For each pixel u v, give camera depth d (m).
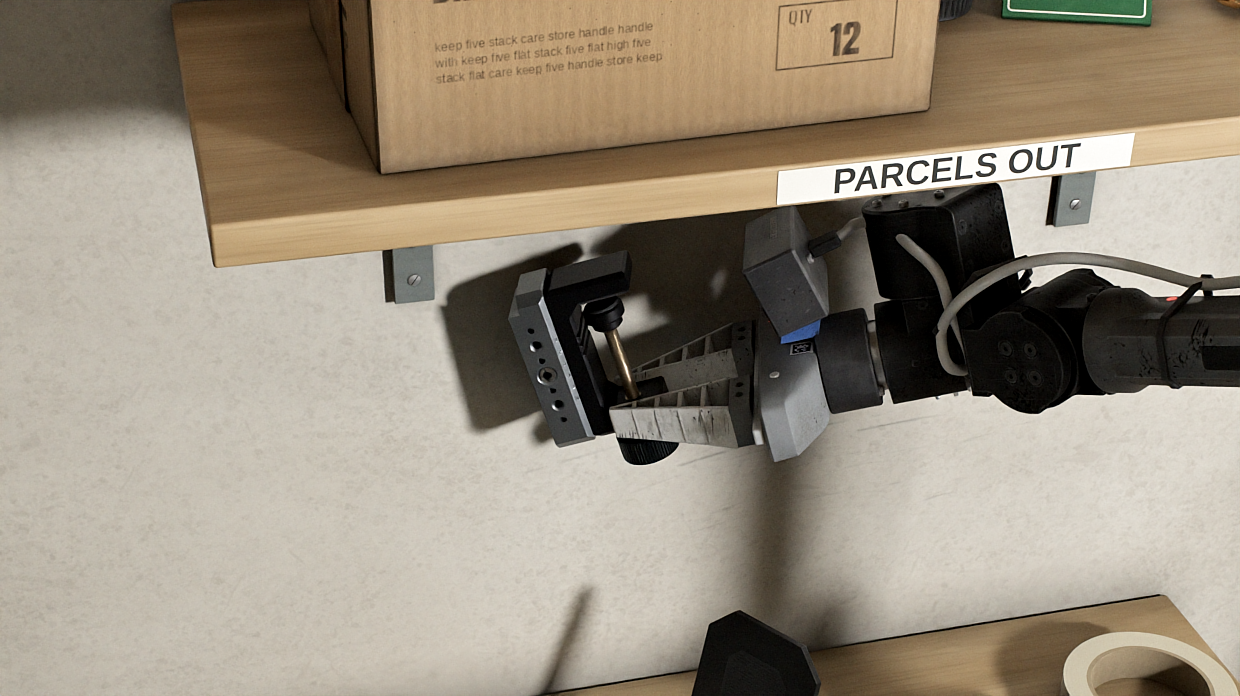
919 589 1.341
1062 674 1.318
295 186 0.816
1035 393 1.024
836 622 1.337
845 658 1.332
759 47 0.846
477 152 0.832
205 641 1.213
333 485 1.180
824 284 1.091
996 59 0.944
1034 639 1.351
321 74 0.924
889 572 1.327
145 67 1.024
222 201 0.803
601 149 0.851
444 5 0.796
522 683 1.294
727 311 1.190
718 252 1.167
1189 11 1.001
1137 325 0.980
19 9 0.993
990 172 0.864
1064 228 1.222
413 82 0.808
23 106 1.018
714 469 1.246
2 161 1.030
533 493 1.220
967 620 1.367
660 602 1.289
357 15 0.814
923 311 1.076
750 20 0.839
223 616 1.207
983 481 1.308
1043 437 1.302
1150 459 1.335
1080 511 1.343
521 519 1.228
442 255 1.122
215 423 1.139
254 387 1.133
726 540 1.277
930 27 0.866
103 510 1.149
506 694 1.295
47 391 1.102
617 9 0.819
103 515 1.150
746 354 1.138
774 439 1.061
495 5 0.802
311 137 0.860
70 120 1.028
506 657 1.279
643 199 0.827
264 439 1.152
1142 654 1.305
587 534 1.246
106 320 1.089
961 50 0.954
